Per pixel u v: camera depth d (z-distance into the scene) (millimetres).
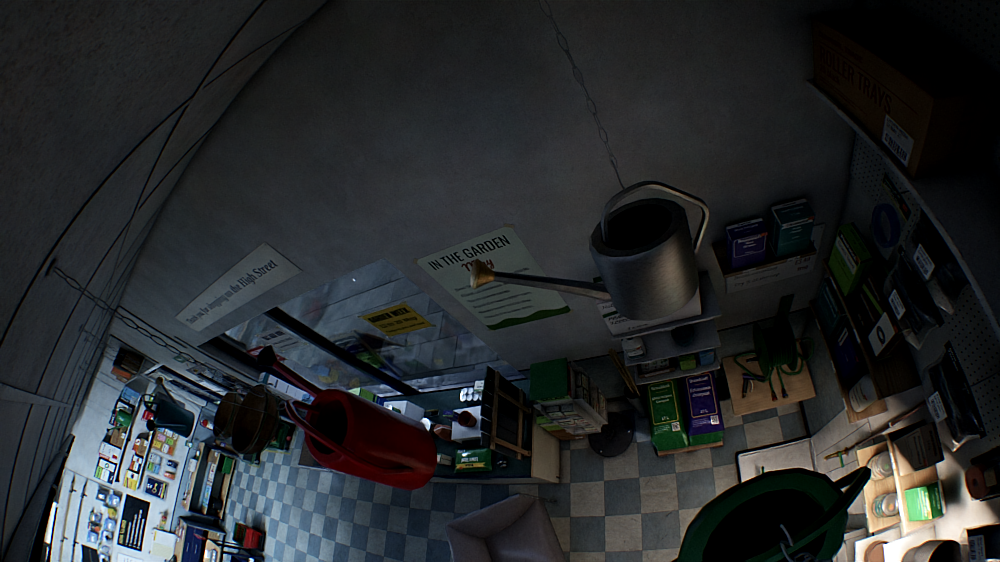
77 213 273
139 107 269
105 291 981
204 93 524
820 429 1796
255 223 1442
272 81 900
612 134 1058
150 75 234
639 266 702
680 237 672
